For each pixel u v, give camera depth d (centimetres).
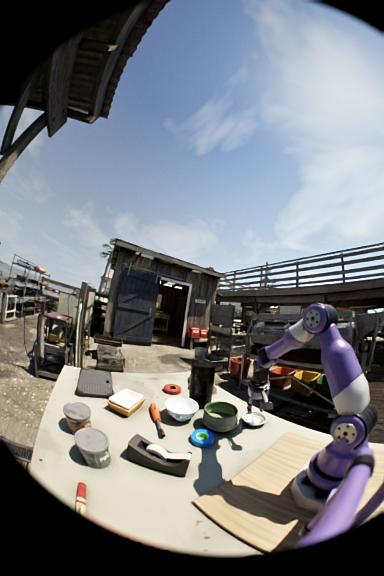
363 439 10.9
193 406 47.1
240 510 8.1
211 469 20.6
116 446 19.5
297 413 149.1
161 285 730.5
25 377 60.2
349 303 582.1
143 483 11.5
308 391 201.2
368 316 146.8
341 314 172.2
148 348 382.4
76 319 134.9
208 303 570.1
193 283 539.6
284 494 11.3
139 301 407.0
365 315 151.2
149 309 421.6
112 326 348.6
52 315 116.2
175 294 776.4
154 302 436.6
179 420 40.1
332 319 27.3
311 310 29.8
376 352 413.8
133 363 252.7
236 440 33.6
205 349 370.7
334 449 13.2
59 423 15.2
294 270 572.7
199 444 29.2
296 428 38.3
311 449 25.1
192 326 514.6
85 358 191.6
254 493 12.7
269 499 10.5
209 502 10.0
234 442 32.6
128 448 18.2
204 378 53.8
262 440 33.5
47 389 72.6
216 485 15.5
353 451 10.7
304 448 26.3
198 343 519.3
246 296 743.7
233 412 45.8
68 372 41.4
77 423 17.1
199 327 531.7
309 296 527.2
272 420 45.2
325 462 12.4
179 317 660.2
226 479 17.6
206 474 18.7
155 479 13.8
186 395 60.5
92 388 38.6
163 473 16.3
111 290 361.5
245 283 746.6
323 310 27.7
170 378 75.8
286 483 14.5
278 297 624.5
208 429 38.3
